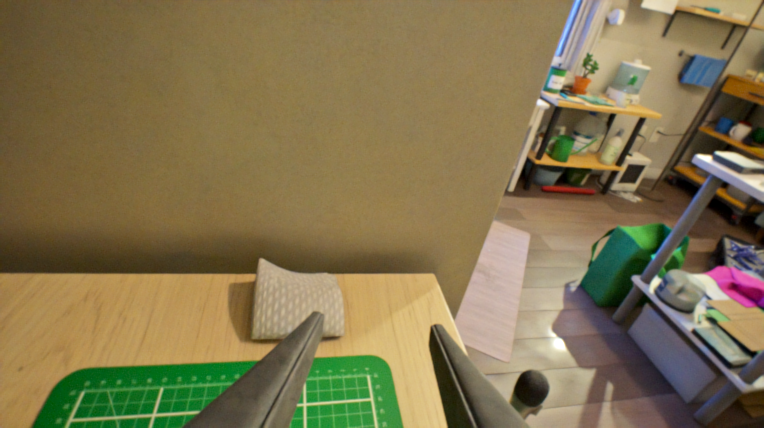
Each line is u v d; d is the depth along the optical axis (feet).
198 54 0.958
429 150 1.233
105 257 1.235
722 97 8.781
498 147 1.274
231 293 1.170
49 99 0.950
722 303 4.342
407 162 1.243
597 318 4.961
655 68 8.043
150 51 0.934
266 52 0.985
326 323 1.066
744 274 4.757
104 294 1.086
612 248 4.970
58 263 1.216
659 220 7.755
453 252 1.507
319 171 1.204
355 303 1.220
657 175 9.735
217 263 1.330
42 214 1.115
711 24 7.701
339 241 1.373
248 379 0.290
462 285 1.625
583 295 5.314
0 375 0.847
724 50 8.094
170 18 0.903
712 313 4.149
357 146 1.180
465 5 1.008
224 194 1.188
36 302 1.024
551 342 4.482
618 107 7.179
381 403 0.940
